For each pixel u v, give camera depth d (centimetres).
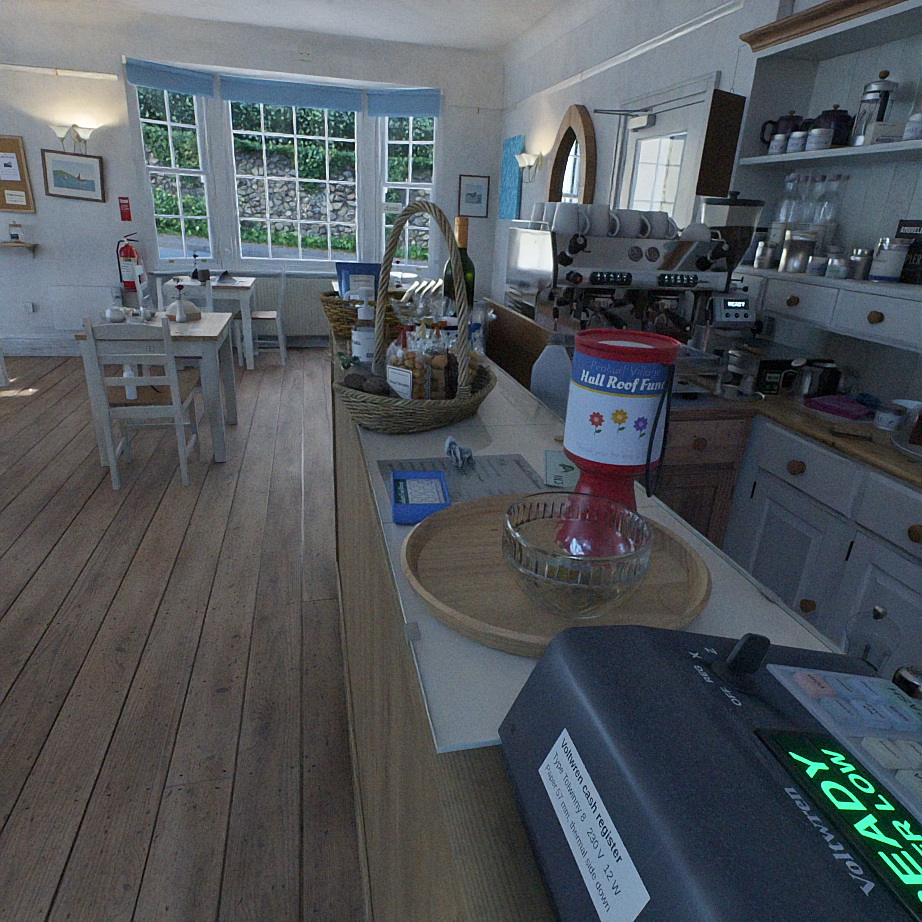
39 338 581.6
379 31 522.0
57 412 440.4
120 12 503.8
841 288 194.4
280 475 357.7
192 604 239.9
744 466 215.4
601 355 54.6
